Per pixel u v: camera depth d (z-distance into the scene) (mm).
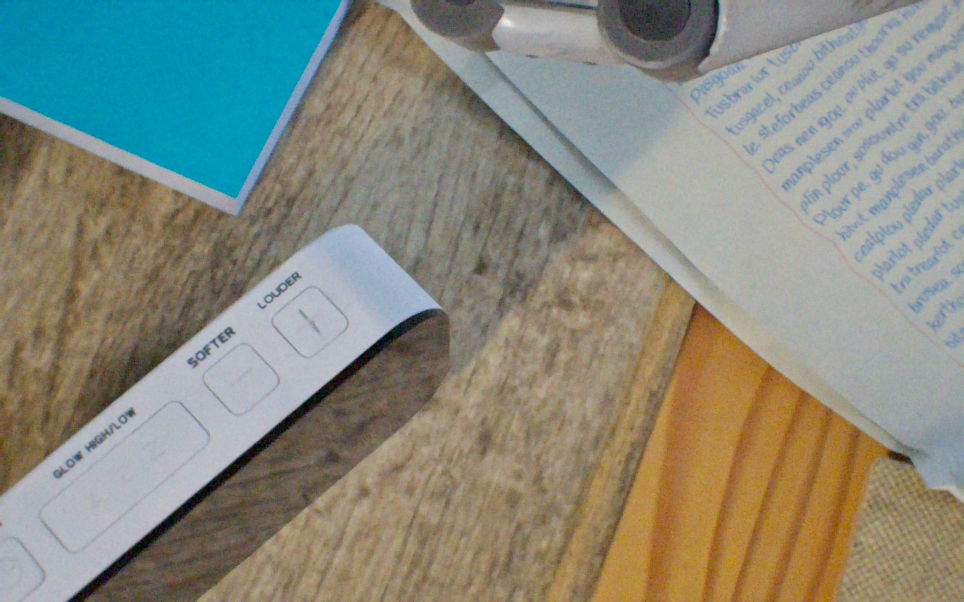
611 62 438
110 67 667
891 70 681
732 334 658
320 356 579
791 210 667
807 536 641
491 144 673
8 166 669
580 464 645
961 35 685
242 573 635
